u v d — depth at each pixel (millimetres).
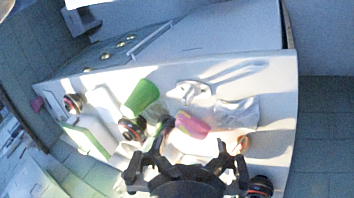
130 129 652
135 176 195
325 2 764
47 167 1372
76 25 1610
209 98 500
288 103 389
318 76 1080
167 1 1327
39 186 861
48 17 1545
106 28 1801
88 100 876
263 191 544
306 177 631
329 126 758
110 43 1361
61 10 1570
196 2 1234
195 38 659
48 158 1487
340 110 783
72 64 1434
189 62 456
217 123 548
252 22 611
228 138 568
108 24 1752
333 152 637
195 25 810
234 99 462
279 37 453
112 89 698
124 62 793
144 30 1280
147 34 1087
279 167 543
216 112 495
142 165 236
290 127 426
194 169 207
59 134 1727
